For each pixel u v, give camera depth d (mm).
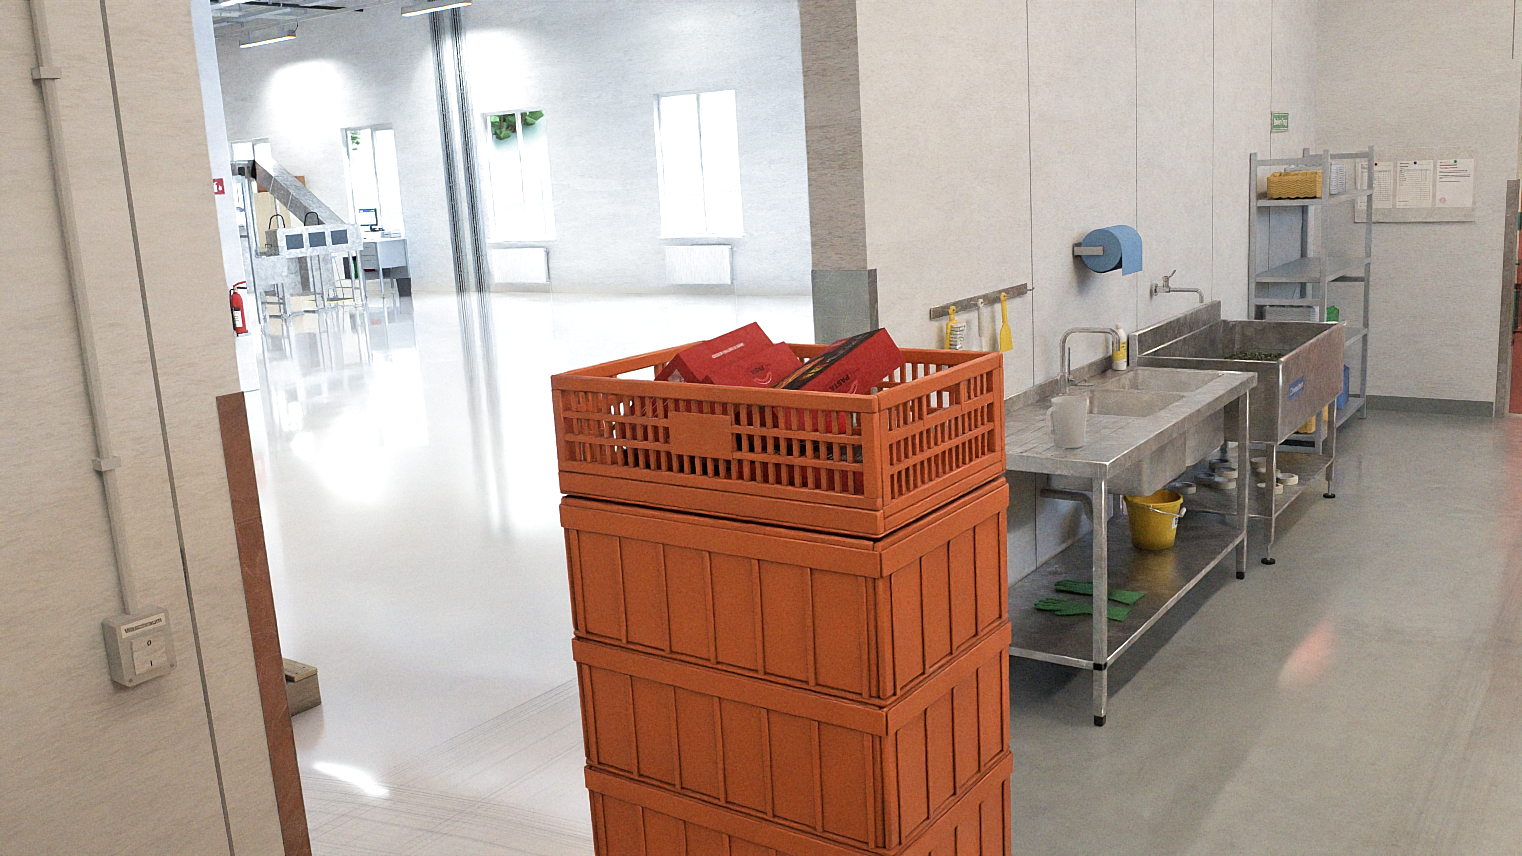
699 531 1896
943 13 4116
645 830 2104
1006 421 4559
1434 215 8011
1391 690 4202
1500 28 7602
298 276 19566
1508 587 5065
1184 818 3491
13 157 1855
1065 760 3873
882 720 1767
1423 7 7824
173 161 2059
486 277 21493
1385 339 8344
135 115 2001
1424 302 8161
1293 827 3405
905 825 1839
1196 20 6195
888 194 3914
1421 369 8250
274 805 2302
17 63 1849
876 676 1765
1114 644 4181
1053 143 4895
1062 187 4995
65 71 1906
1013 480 4816
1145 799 3608
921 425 1794
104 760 2035
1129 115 5536
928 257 4149
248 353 12116
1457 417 8100
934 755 1897
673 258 18971
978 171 4396
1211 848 3332
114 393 2008
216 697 2193
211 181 2116
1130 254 5095
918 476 1804
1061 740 4006
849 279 3885
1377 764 3714
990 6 4384
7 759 1909
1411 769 3669
